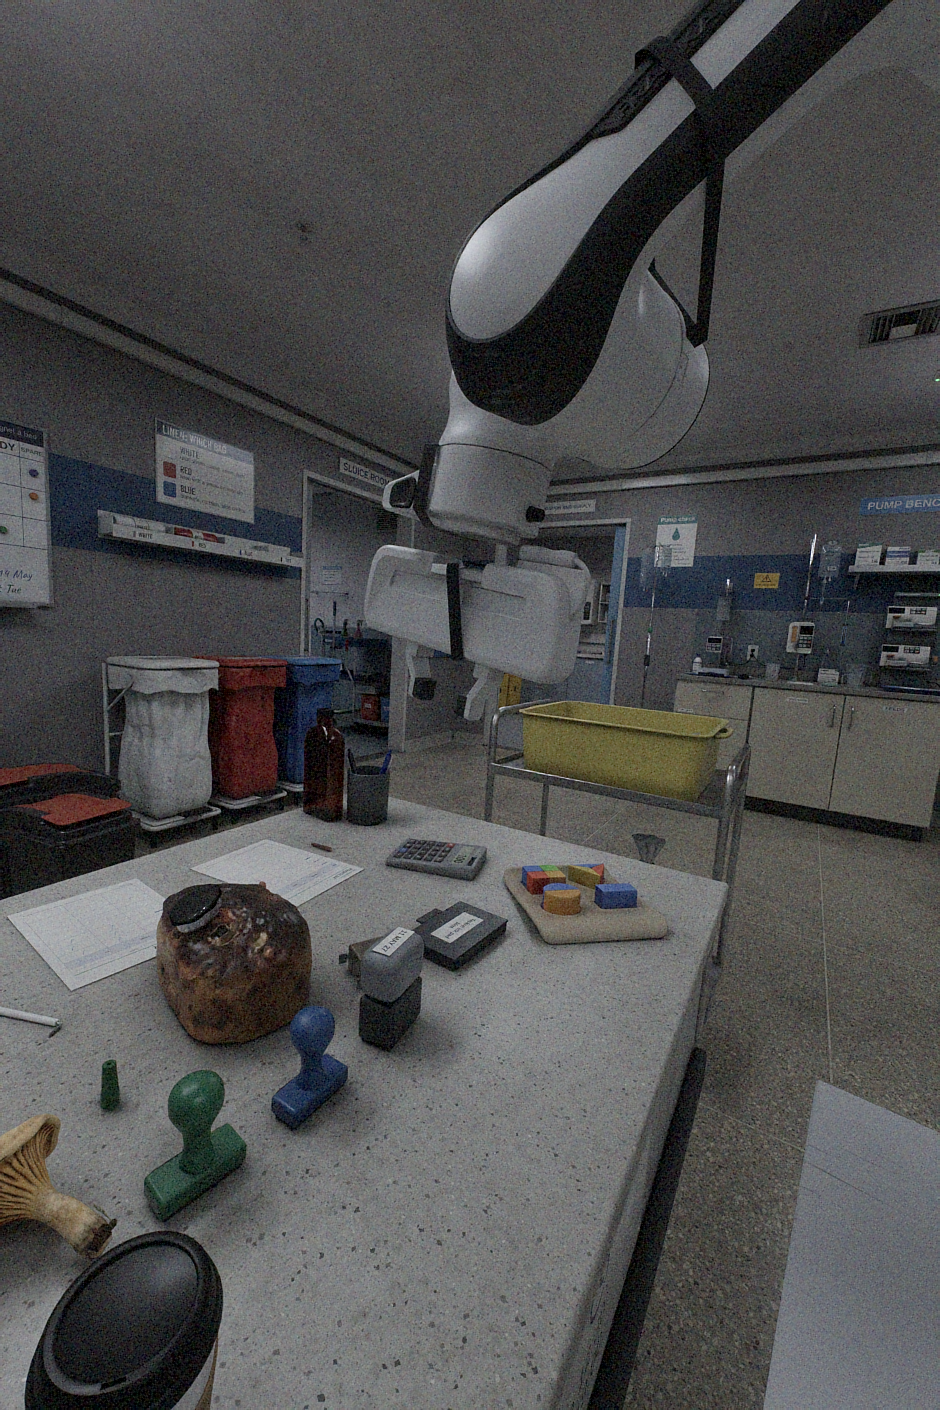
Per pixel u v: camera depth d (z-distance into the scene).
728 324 2.617
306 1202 0.367
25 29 1.463
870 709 3.456
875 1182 0.363
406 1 1.346
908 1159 0.381
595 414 0.309
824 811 3.680
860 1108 0.421
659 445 0.356
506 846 1.003
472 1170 0.396
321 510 6.485
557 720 1.470
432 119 1.654
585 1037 0.534
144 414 2.865
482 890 0.826
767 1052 1.571
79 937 0.646
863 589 3.897
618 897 0.754
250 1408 0.270
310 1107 0.426
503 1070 0.488
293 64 1.514
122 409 2.775
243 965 0.494
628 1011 0.575
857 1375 0.265
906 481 3.726
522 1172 0.396
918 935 2.282
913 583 3.752
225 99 1.628
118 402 2.756
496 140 1.712
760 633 4.246
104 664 2.759
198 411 3.103
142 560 2.944
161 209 2.085
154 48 1.493
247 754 3.129
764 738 3.775
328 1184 0.380
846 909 2.477
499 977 0.619
